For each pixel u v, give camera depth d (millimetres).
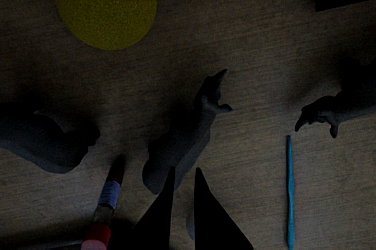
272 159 325
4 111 244
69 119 297
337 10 257
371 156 326
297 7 255
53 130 257
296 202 353
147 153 318
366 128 310
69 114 295
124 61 272
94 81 280
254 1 252
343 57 276
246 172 332
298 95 291
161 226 162
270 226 370
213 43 267
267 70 279
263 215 361
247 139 313
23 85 280
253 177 335
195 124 243
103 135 306
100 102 290
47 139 250
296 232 375
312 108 267
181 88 285
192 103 292
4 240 369
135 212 354
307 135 312
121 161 321
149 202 348
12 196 339
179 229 369
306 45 270
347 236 381
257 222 366
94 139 291
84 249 232
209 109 243
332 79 285
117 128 303
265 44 268
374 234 380
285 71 280
